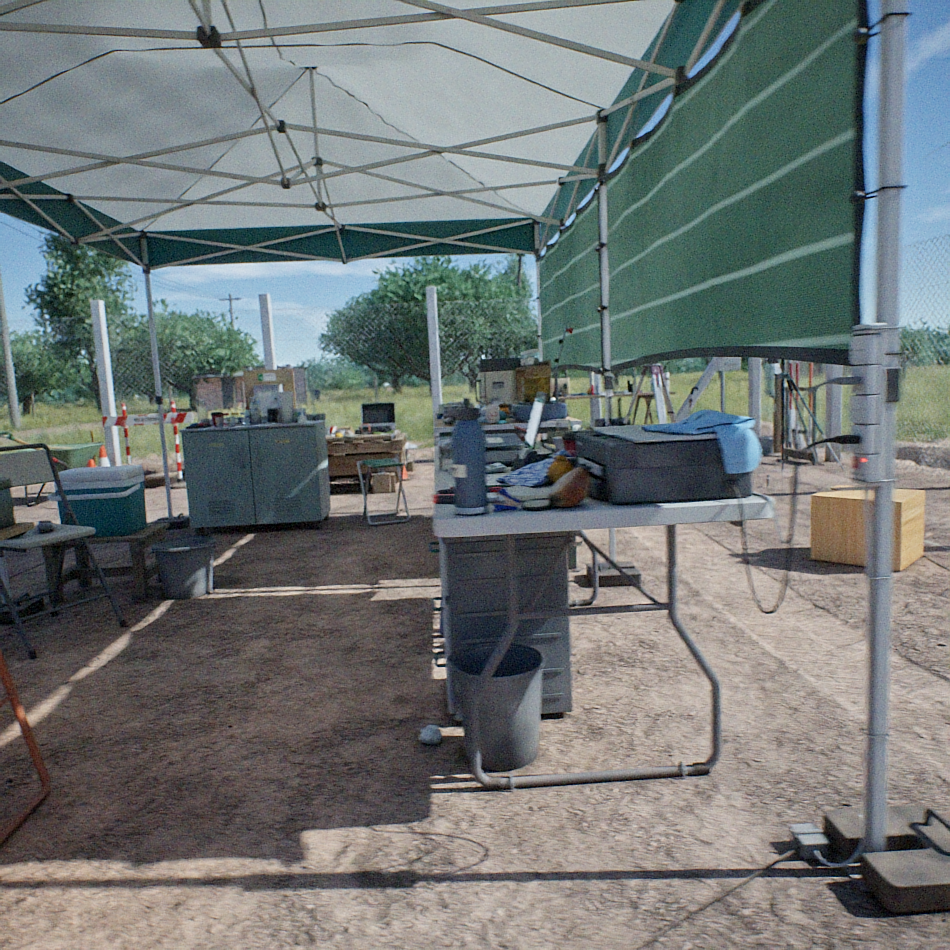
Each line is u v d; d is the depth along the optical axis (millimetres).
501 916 1427
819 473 6973
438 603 3457
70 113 3608
